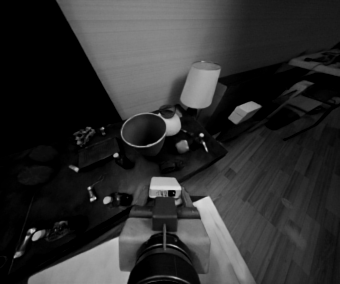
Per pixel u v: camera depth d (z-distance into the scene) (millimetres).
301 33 739
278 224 721
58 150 400
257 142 1194
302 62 854
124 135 267
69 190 307
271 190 863
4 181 324
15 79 285
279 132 1296
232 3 398
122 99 499
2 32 226
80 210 275
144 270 68
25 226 254
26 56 264
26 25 232
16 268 211
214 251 249
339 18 812
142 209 133
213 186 884
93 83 376
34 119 378
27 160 372
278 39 677
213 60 568
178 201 698
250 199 820
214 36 466
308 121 1432
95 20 281
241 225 718
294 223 724
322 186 882
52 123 417
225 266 234
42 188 311
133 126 315
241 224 721
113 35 319
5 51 245
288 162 1028
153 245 84
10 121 350
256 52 677
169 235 94
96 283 220
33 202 287
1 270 210
